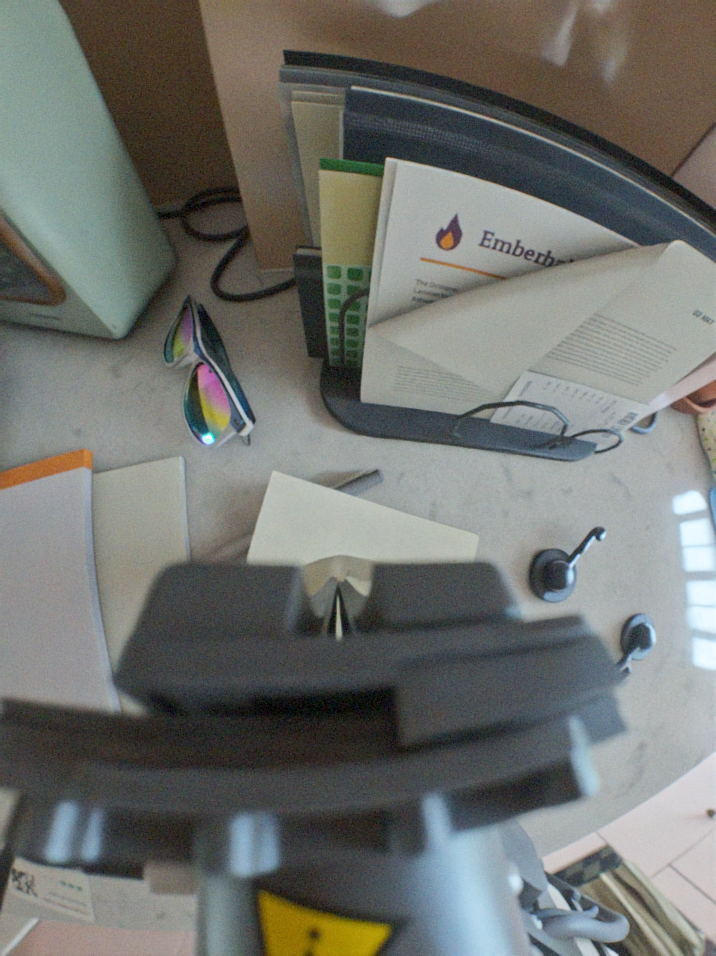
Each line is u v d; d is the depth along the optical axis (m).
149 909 0.120
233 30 0.067
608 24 0.070
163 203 0.218
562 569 0.216
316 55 0.066
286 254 0.217
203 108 0.149
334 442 0.216
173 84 0.123
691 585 0.264
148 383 0.194
